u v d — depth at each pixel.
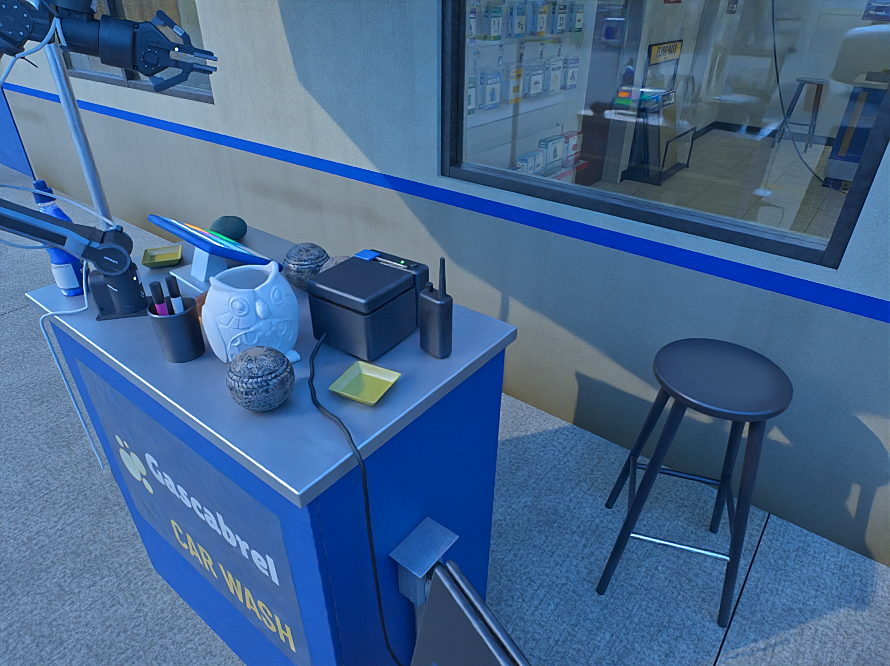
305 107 2.551
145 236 4.046
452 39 1.993
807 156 6.180
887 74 4.651
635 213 1.841
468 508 1.227
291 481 0.742
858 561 1.797
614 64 4.703
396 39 2.098
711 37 6.046
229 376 0.820
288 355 0.965
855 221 1.478
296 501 0.736
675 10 4.964
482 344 1.028
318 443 0.804
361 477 0.853
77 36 0.864
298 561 0.883
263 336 0.905
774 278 1.637
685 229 1.763
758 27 6.557
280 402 0.843
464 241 2.304
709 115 6.943
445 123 2.151
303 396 0.894
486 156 3.279
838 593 1.700
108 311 1.095
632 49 4.651
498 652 0.535
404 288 0.984
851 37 6.081
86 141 1.565
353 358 0.986
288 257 1.159
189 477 1.055
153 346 1.012
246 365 0.810
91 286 1.062
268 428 0.829
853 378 1.616
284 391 0.833
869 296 1.507
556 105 3.796
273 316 0.904
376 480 0.890
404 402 0.884
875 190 1.404
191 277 1.231
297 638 1.062
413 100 2.167
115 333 1.048
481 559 1.403
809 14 6.220
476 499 1.246
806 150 6.276
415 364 0.972
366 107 2.328
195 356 0.977
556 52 3.572
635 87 4.815
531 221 2.068
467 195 2.198
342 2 2.178
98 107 3.798
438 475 1.058
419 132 2.214
